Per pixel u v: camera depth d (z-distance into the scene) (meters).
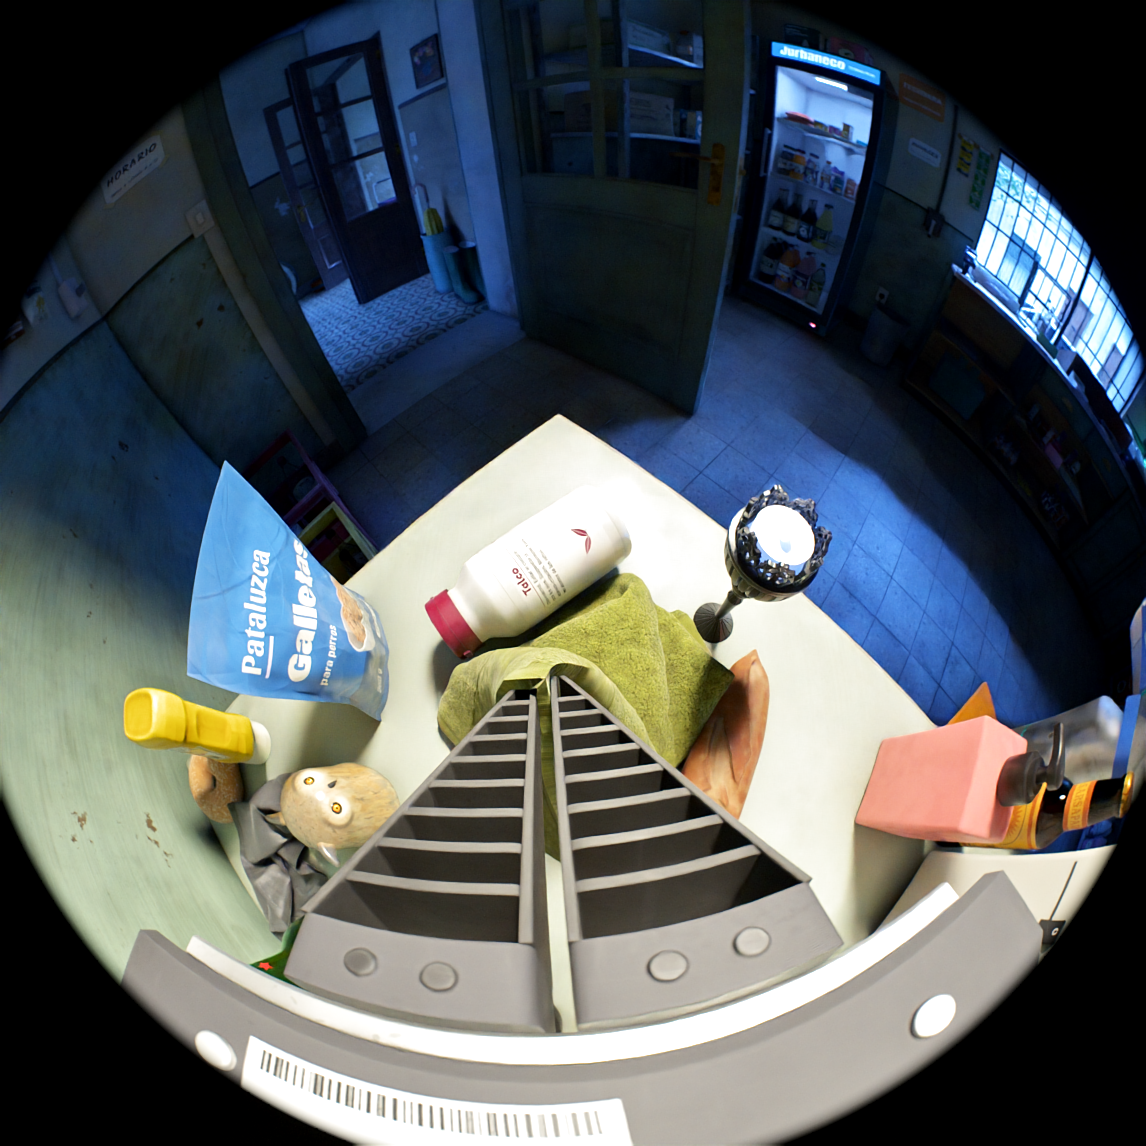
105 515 0.288
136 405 0.483
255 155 1.008
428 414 1.526
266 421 1.071
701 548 0.330
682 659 0.259
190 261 0.446
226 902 0.159
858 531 1.180
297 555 0.210
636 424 1.424
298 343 0.967
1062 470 0.811
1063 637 0.819
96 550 0.246
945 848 0.174
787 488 1.270
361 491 1.364
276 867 0.206
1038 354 0.633
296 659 0.180
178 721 0.155
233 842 0.215
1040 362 0.620
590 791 0.067
